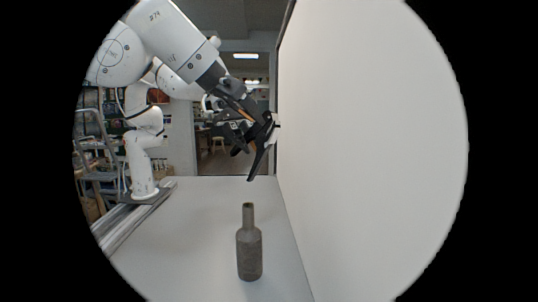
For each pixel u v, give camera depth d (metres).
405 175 0.141
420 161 0.125
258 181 1.086
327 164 0.317
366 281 0.183
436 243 0.101
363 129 0.206
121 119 2.847
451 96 0.095
